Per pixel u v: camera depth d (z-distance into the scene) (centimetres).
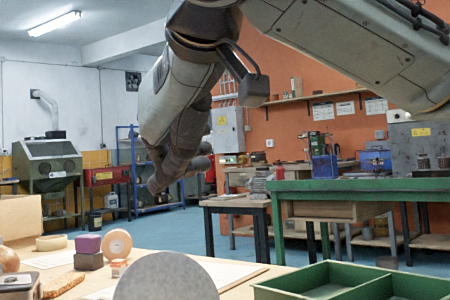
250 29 599.2
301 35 39.0
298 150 546.2
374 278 74.2
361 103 497.6
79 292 87.8
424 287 68.1
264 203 291.4
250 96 34.6
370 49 39.1
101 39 803.0
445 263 403.7
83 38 787.4
